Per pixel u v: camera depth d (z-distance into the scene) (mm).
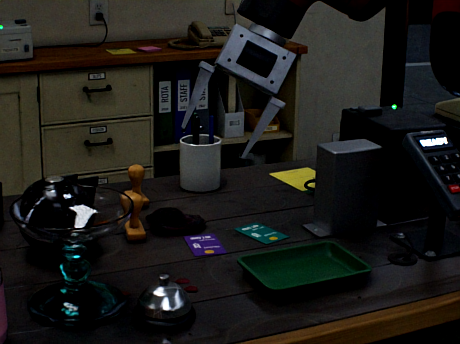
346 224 1381
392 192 1566
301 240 1358
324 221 1383
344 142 1388
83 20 3463
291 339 1040
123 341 1021
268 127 3669
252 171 1715
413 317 1122
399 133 1532
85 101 3183
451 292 1174
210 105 3681
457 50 1146
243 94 3884
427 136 1324
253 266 1238
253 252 1305
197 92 1385
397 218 1462
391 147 1535
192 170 1566
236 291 1168
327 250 1293
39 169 3181
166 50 3324
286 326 1069
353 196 1370
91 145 3205
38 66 3036
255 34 1363
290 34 1373
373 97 4236
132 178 1484
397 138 1533
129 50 3309
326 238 1367
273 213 1478
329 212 1365
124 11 3531
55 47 3384
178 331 1050
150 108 3308
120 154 3313
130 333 1041
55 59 3103
